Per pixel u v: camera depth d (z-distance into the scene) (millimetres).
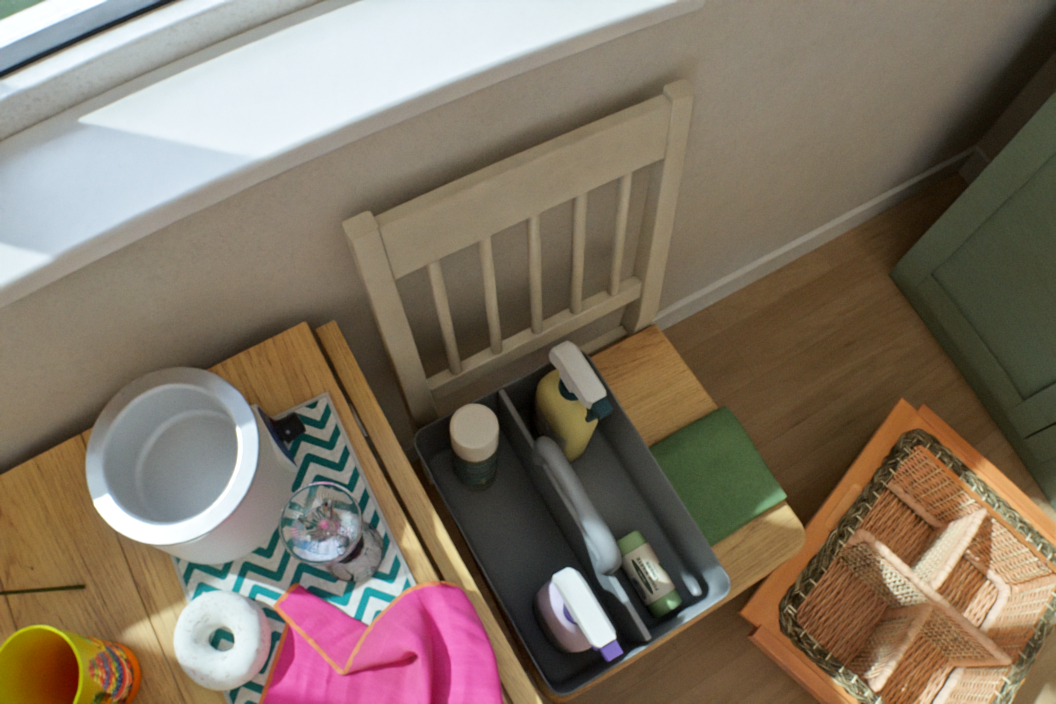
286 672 640
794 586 1234
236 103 533
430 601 671
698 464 1033
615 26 588
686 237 1247
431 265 753
